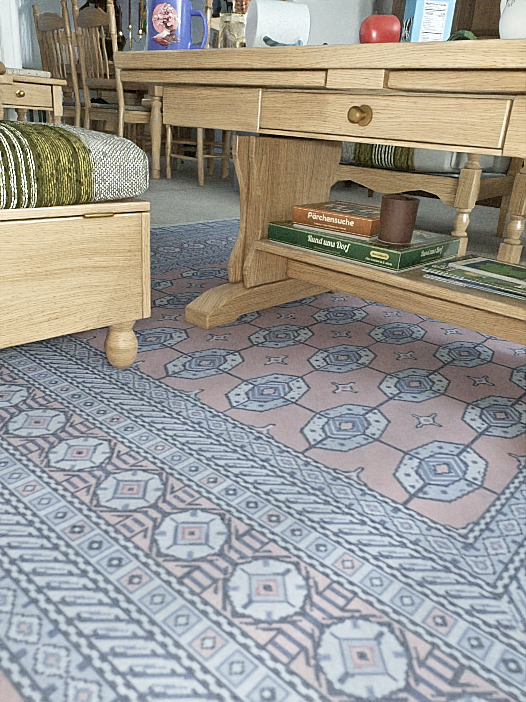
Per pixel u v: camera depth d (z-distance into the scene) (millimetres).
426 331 1380
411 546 663
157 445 826
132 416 899
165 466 779
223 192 3701
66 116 4368
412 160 2279
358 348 1243
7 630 520
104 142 892
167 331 1260
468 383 1109
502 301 971
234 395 992
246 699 474
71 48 4063
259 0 960
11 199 792
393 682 498
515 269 1091
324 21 4253
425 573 624
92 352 1123
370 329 1366
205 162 5960
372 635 543
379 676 503
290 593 584
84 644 512
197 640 524
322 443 863
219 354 1158
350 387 1055
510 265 1122
